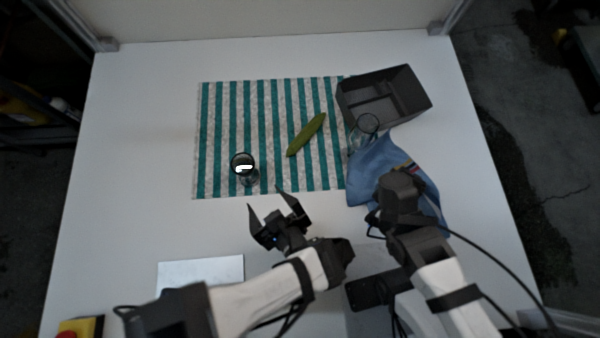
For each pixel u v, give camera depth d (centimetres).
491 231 72.5
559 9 216.3
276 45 91.8
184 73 87.2
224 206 73.1
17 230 150.3
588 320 54.0
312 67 89.1
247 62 89.2
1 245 147.4
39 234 149.8
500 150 173.5
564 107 185.5
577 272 149.6
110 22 82.5
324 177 76.1
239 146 78.6
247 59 89.6
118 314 34.5
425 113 84.2
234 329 27.6
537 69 195.8
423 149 80.1
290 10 84.0
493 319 65.4
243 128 80.6
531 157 172.3
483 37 204.8
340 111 83.3
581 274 149.3
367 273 67.5
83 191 73.6
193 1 78.2
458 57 197.8
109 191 73.7
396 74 84.8
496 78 192.3
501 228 72.8
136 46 90.3
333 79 87.2
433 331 43.7
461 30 206.6
